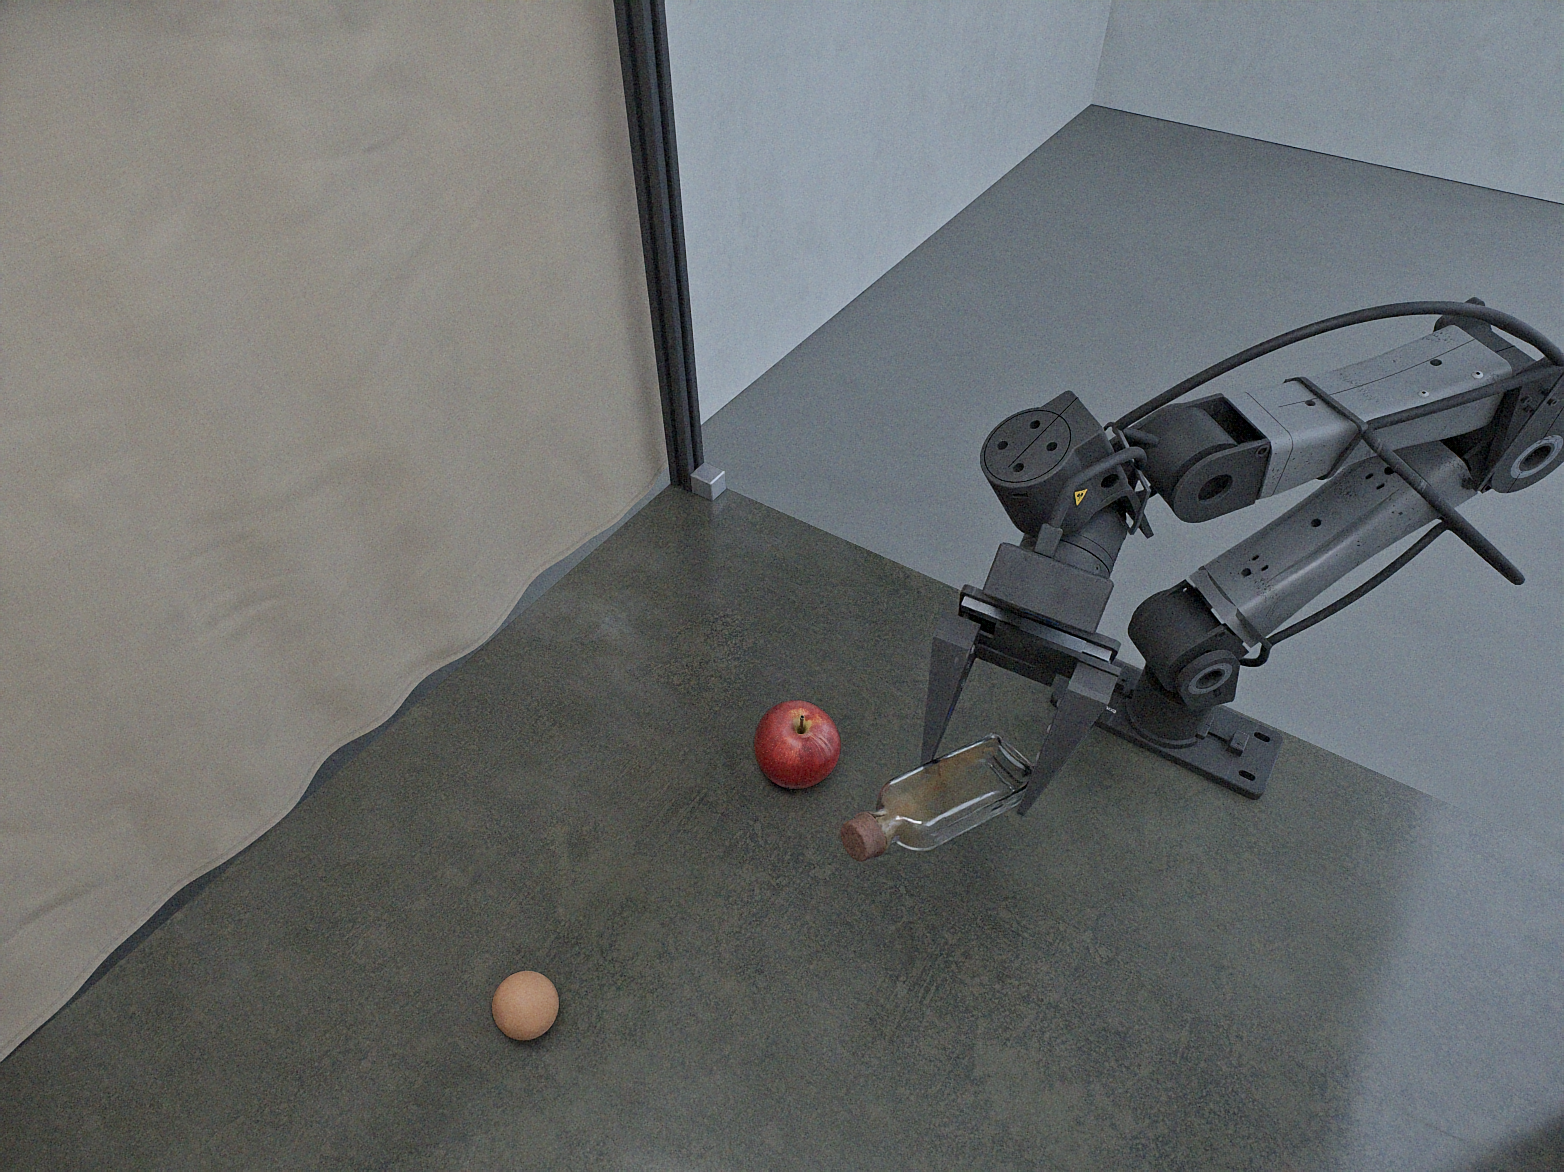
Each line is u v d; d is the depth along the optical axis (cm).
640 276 96.0
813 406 248.1
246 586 71.7
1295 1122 65.0
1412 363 64.2
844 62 231.4
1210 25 350.8
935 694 61.8
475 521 88.4
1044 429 58.9
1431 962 72.4
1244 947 73.3
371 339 70.9
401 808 82.3
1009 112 325.4
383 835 80.5
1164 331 271.7
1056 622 54.8
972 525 216.3
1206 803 82.0
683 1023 69.8
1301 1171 63.0
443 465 82.1
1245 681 185.0
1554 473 227.3
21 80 48.4
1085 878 77.4
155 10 52.2
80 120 51.0
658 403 107.4
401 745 86.8
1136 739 85.7
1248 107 359.6
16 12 47.1
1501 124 321.2
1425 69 323.8
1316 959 72.7
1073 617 54.0
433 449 80.3
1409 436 63.5
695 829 80.7
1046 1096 66.2
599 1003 70.8
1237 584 75.1
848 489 225.2
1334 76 339.1
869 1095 66.3
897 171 275.7
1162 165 349.2
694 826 80.9
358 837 80.4
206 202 58.5
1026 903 75.9
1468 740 175.2
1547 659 188.2
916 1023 69.6
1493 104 319.3
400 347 73.7
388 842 80.1
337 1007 70.8
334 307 67.4
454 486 84.2
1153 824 80.7
